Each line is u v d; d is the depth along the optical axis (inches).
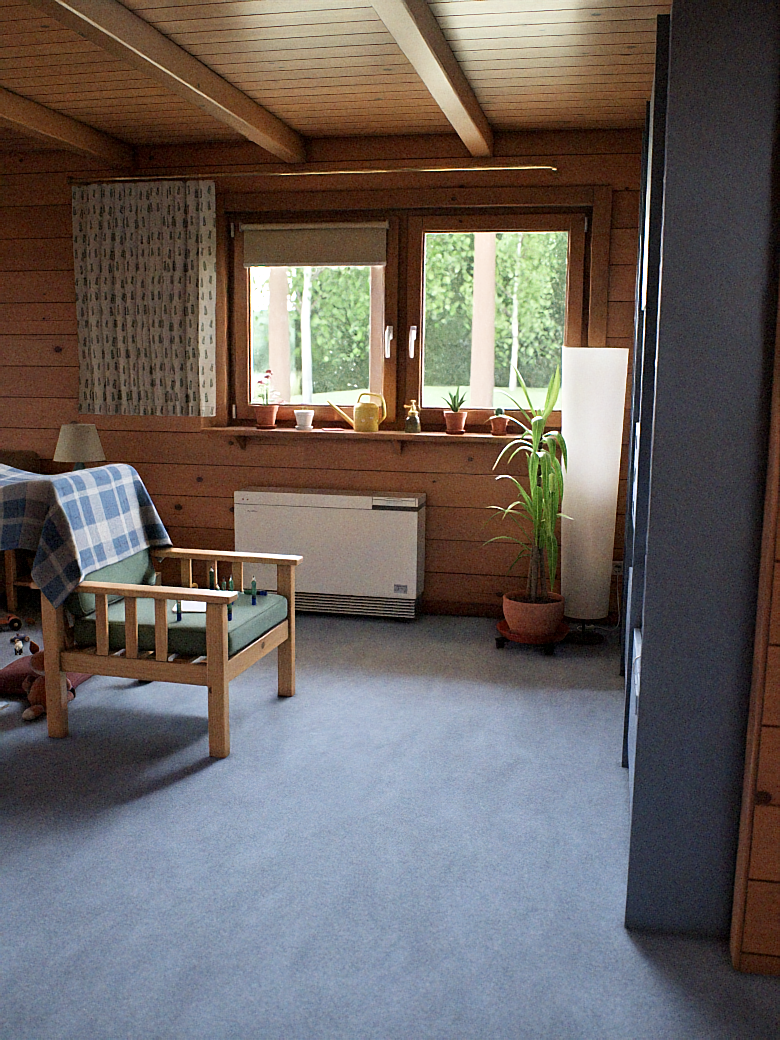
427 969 84.65
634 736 106.90
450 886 98.46
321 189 198.45
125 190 198.24
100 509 142.23
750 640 84.78
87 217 202.19
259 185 200.97
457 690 158.29
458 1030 76.71
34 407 219.18
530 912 93.81
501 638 181.73
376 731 140.18
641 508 122.89
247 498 201.21
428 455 202.16
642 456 121.91
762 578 81.16
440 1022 77.65
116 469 149.06
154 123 185.43
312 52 141.83
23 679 152.09
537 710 149.47
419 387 201.58
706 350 81.96
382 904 94.98
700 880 88.92
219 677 127.99
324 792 119.92
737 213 79.82
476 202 191.82
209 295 198.53
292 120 182.64
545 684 161.73
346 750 133.12
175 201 196.60
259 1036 75.66
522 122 181.87
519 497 199.56
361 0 120.84
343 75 153.30
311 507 198.67
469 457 200.46
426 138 192.62
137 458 215.79
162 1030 76.10
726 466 83.03
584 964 85.52
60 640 133.81
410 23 115.24
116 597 143.13
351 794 119.47
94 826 109.98
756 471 82.58
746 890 83.40
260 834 108.89
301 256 201.93
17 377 218.95
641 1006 79.75
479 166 183.67
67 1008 78.43
